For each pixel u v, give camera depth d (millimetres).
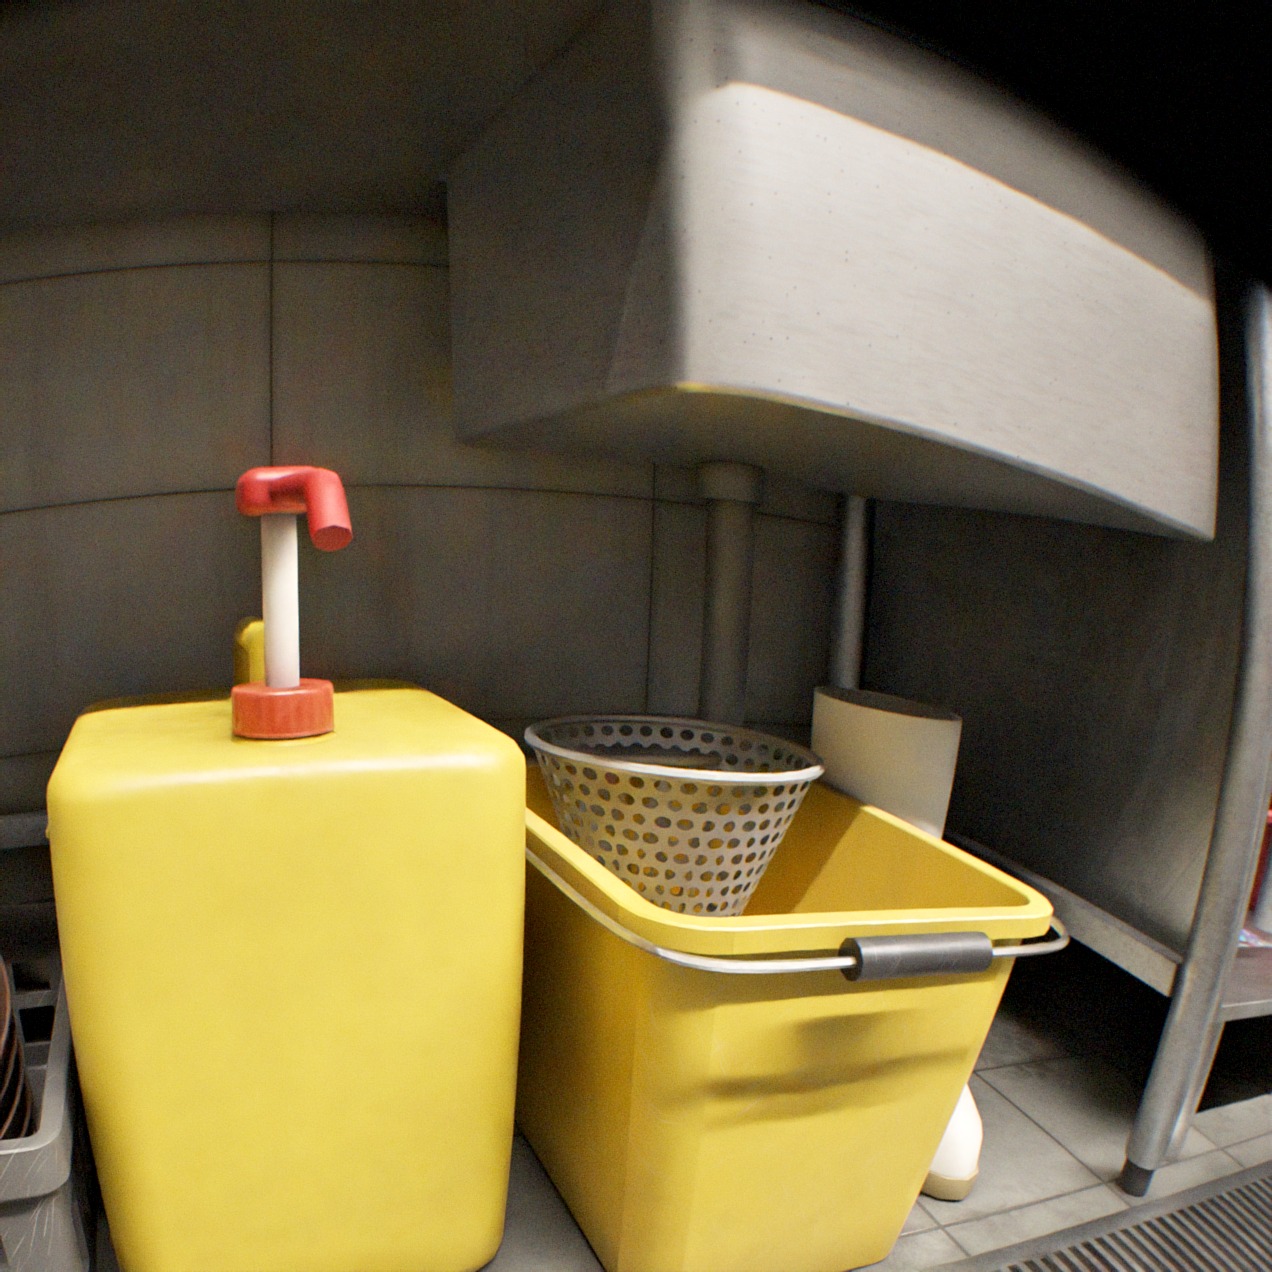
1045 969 1151
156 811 481
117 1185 585
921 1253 683
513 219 539
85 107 444
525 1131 813
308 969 536
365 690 679
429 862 524
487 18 353
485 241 596
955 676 931
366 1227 625
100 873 490
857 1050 552
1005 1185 751
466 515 943
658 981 514
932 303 386
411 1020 563
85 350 775
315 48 395
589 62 371
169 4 316
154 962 515
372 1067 572
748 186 344
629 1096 574
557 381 547
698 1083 539
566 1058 674
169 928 509
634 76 339
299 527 916
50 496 843
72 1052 620
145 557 897
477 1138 613
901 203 351
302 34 373
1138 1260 654
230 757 490
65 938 521
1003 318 393
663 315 409
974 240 364
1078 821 803
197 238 737
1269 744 530
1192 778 655
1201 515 473
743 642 829
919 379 410
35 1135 523
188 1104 557
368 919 531
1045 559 755
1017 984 1105
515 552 972
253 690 507
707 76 309
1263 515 452
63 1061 593
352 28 368
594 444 715
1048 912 522
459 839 522
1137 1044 974
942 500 740
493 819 523
